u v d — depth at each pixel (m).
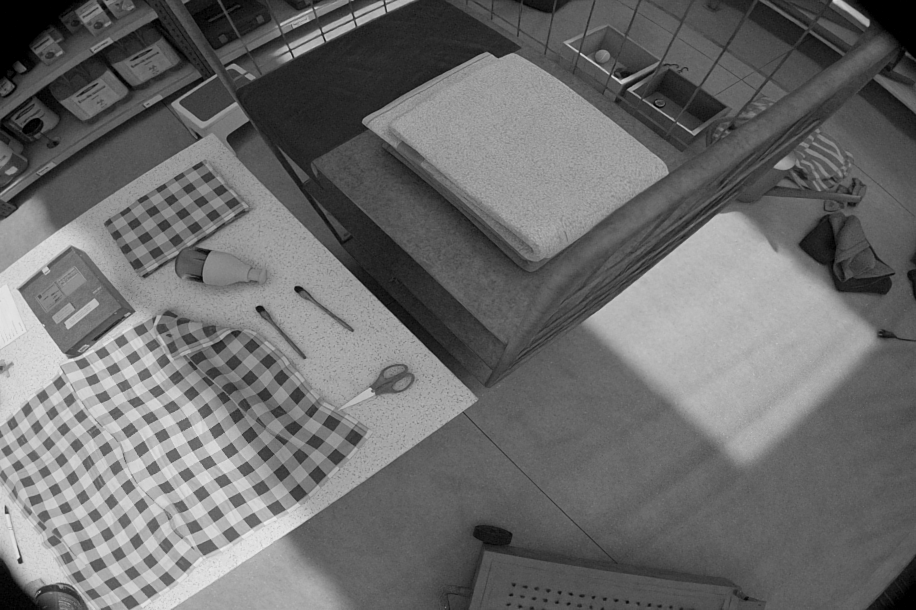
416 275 1.135
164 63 1.858
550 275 0.311
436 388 0.782
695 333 1.722
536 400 1.657
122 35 1.572
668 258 1.806
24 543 0.702
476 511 1.555
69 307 0.783
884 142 1.978
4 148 1.658
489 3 2.204
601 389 1.667
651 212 0.269
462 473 1.590
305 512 0.728
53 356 0.800
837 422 1.622
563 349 1.708
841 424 1.620
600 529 1.535
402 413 0.771
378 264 1.608
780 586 1.464
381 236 1.164
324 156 0.772
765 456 1.594
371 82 0.815
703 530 1.527
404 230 0.732
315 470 0.744
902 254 1.812
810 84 0.299
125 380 0.786
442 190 0.727
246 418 0.765
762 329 1.724
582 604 1.311
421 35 0.848
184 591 0.689
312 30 2.161
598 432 1.625
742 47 2.130
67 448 0.752
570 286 0.311
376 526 1.542
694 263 1.800
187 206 0.865
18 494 0.714
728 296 1.761
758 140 0.284
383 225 0.735
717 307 1.749
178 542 0.709
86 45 1.510
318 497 0.734
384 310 0.821
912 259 1.791
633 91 1.846
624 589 1.321
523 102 0.659
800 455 1.592
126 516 0.721
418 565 1.506
